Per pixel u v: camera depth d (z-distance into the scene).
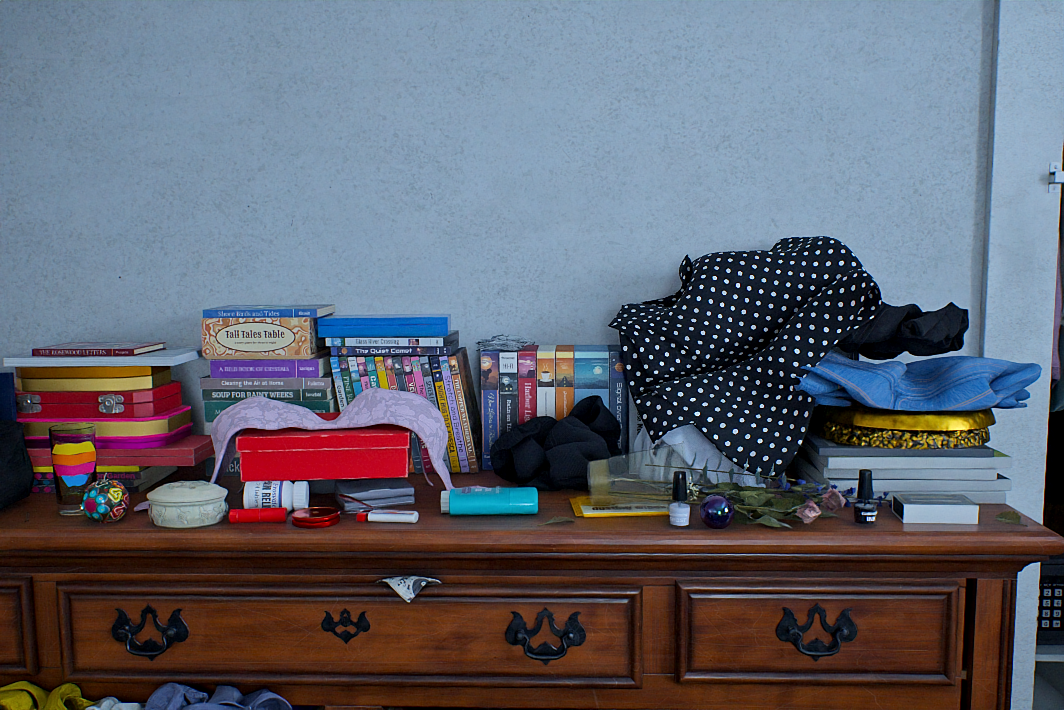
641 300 1.655
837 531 1.214
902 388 1.377
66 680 1.268
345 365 1.529
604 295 1.657
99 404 1.426
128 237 1.681
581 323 1.664
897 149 1.607
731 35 1.596
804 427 1.346
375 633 1.244
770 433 1.365
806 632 1.239
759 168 1.620
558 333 1.668
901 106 1.598
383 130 1.640
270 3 1.623
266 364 1.521
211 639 1.255
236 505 1.363
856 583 1.230
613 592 1.221
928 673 1.240
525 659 1.240
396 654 1.246
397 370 1.526
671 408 1.397
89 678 1.266
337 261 1.670
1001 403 1.353
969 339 1.639
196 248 1.678
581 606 1.228
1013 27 1.555
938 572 1.232
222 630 1.253
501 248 1.655
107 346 1.490
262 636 1.251
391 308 1.676
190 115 1.651
